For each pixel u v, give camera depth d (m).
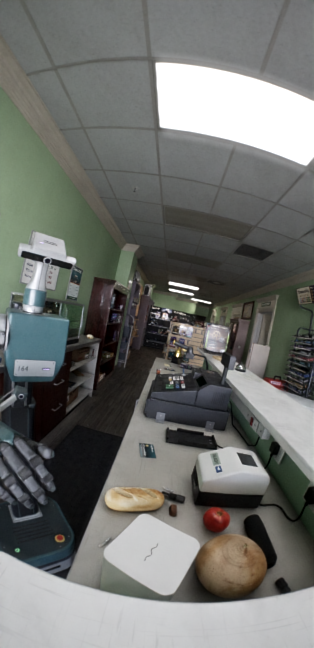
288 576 0.246
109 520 0.381
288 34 0.322
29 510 0.765
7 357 0.540
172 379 1.173
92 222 2.712
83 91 0.871
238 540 0.281
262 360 4.562
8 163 1.034
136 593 0.164
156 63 0.665
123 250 4.413
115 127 1.241
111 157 1.637
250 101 0.821
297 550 0.313
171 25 0.412
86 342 2.529
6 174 1.064
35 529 0.712
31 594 0.085
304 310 3.466
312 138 0.919
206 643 0.068
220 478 0.466
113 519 0.386
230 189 1.833
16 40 0.370
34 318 0.582
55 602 0.087
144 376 4.913
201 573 0.236
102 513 0.396
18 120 0.907
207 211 2.393
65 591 0.102
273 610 0.094
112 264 4.066
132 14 0.352
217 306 11.554
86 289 3.112
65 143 1.410
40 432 1.634
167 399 0.972
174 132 1.241
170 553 0.214
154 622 0.089
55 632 0.059
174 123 1.153
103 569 0.191
